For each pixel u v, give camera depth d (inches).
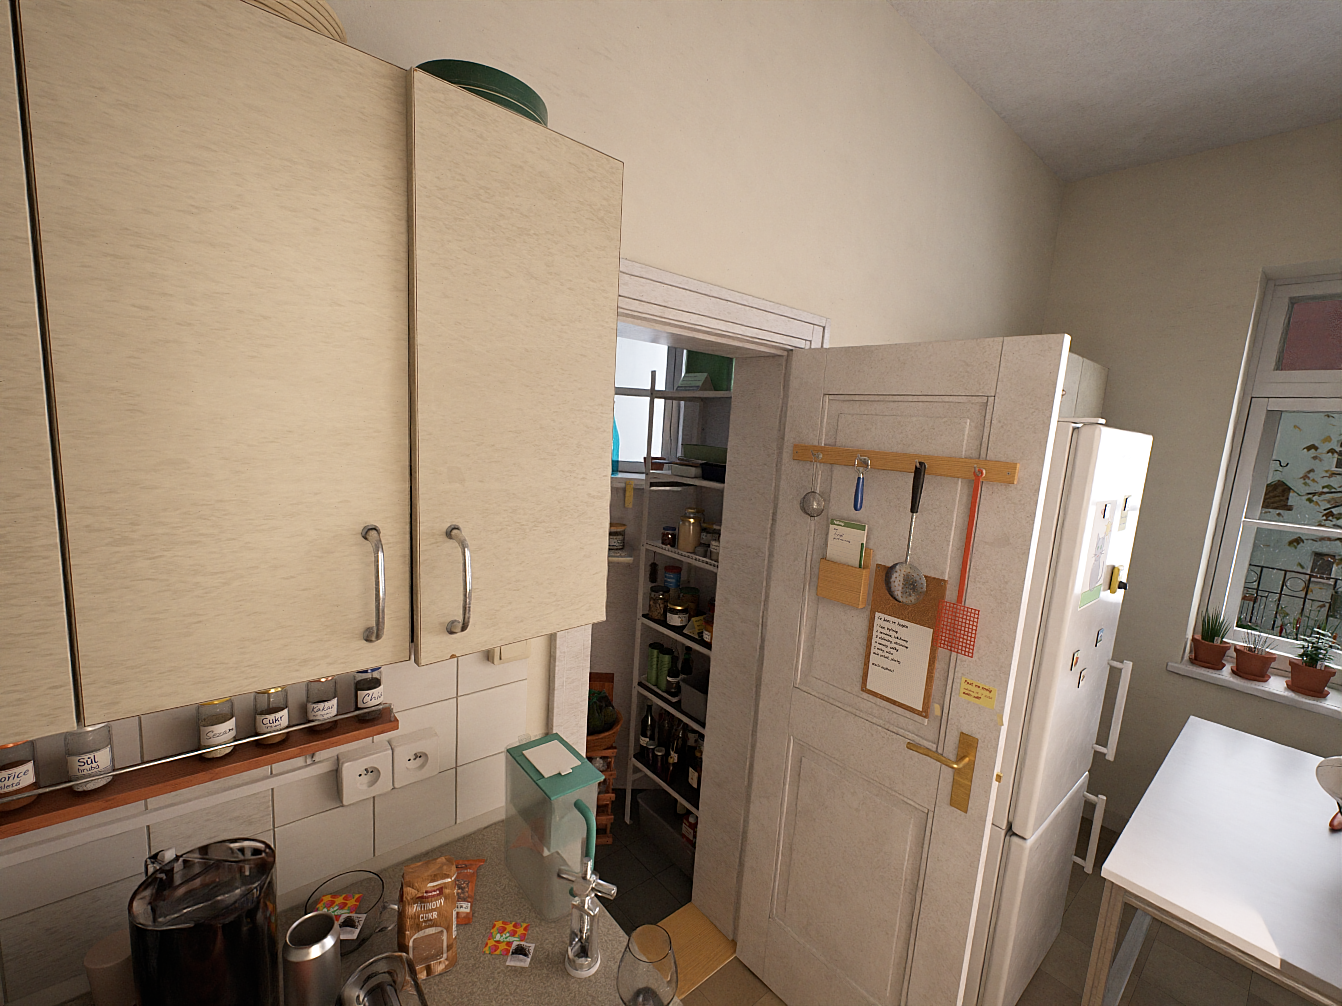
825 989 65.21
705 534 92.48
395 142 25.09
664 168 50.03
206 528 22.92
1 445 19.10
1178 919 50.95
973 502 49.59
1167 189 97.36
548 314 30.64
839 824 62.99
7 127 18.16
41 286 19.65
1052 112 85.78
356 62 23.75
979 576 50.71
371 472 26.51
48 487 19.94
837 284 68.30
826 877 64.61
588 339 32.61
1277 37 67.64
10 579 19.70
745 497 72.39
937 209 80.30
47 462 19.84
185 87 20.61
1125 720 105.06
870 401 58.05
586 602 35.39
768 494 69.49
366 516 26.66
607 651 105.03
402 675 41.81
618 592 103.50
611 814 94.60
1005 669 49.52
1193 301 95.49
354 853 41.55
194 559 22.83
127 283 20.42
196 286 21.62
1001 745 50.72
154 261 20.78
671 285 51.54
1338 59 70.60
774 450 68.48
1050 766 63.03
